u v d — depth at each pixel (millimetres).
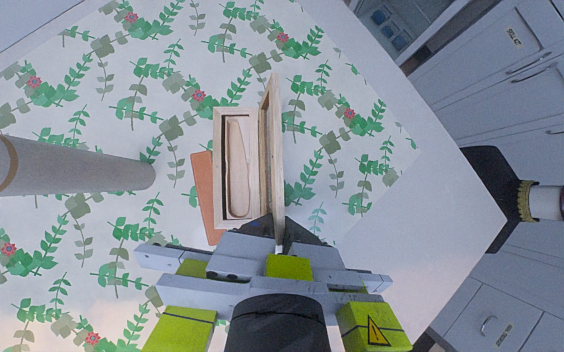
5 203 198
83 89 219
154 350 57
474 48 652
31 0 192
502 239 429
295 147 256
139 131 227
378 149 276
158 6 238
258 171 220
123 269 216
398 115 286
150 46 234
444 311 794
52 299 201
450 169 296
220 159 214
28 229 201
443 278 284
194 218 232
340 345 252
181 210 230
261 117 208
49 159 109
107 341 208
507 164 439
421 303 276
